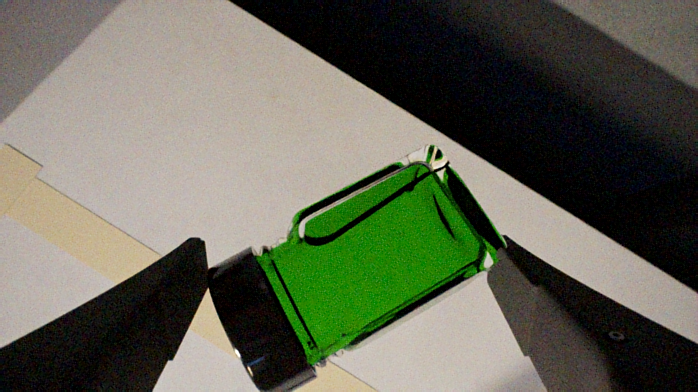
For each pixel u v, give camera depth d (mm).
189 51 287
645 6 358
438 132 295
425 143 293
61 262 256
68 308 252
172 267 112
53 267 255
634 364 73
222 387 252
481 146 697
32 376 71
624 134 499
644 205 620
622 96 453
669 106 432
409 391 263
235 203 273
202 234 267
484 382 269
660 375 70
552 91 502
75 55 279
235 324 110
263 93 288
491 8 446
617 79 437
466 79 569
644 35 381
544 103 527
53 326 85
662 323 288
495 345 273
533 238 289
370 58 649
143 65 282
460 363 269
